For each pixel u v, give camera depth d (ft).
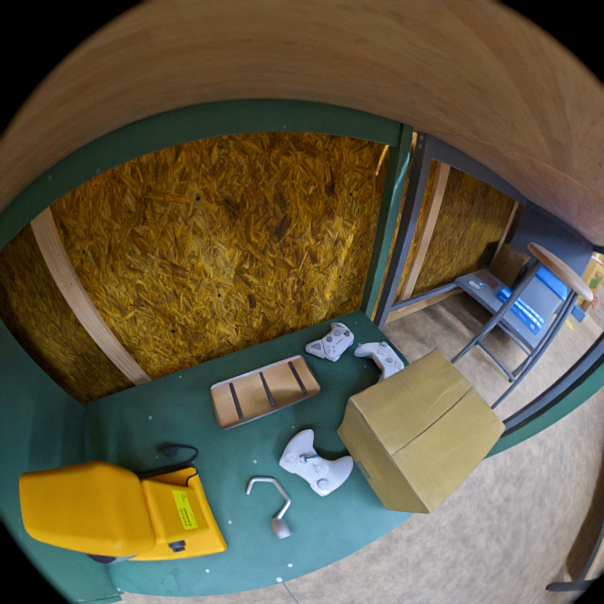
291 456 1.298
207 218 1.324
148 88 0.221
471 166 1.669
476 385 2.695
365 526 1.051
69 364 1.183
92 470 0.361
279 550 0.897
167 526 0.527
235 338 2.283
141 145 0.568
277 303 2.252
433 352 1.360
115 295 1.234
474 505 1.480
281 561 0.833
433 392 1.140
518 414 1.272
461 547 1.126
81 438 1.031
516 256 3.186
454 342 3.314
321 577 1.068
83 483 0.300
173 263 1.402
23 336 0.624
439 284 3.812
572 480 1.130
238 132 0.810
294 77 0.452
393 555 1.219
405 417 1.033
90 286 1.035
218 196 1.252
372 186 1.764
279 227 1.678
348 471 1.262
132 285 1.290
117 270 1.135
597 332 4.138
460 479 0.761
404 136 1.170
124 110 0.275
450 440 0.923
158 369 1.966
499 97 0.219
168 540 0.465
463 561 0.977
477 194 2.490
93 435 1.142
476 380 2.760
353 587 0.968
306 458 1.227
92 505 0.260
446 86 0.316
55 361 1.034
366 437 1.071
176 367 2.094
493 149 0.852
